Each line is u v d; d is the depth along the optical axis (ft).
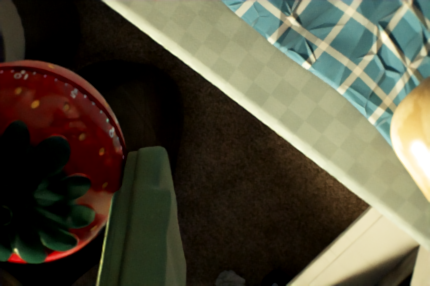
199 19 1.571
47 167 0.712
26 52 4.186
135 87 4.175
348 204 4.602
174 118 4.462
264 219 4.793
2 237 0.752
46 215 0.738
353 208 4.598
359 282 3.915
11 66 0.748
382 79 1.478
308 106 1.546
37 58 4.336
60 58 4.696
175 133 4.496
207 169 4.829
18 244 0.755
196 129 4.787
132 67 4.241
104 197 0.751
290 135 1.578
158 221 0.686
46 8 4.447
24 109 0.709
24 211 0.740
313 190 4.649
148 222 0.686
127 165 0.766
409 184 1.519
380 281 3.839
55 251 0.768
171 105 4.428
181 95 4.577
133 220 0.689
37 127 0.707
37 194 0.728
